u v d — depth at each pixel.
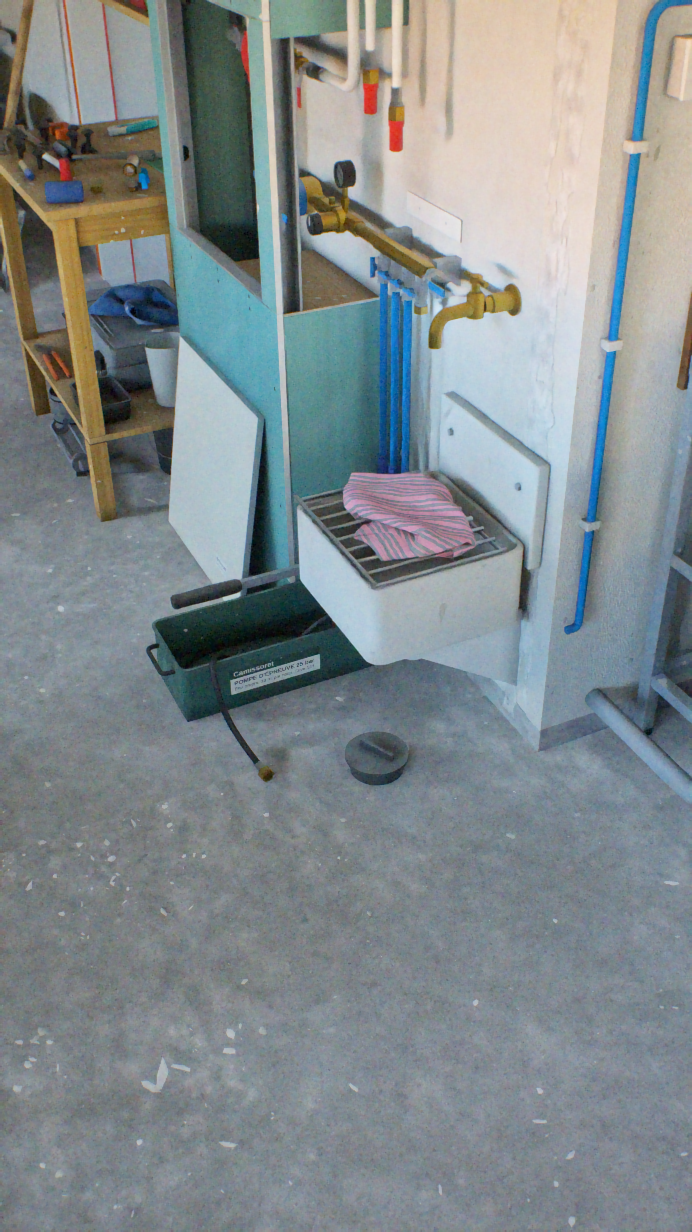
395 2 1.879
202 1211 1.638
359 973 1.957
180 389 2.916
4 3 4.960
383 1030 1.869
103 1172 1.685
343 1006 1.906
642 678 2.363
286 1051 1.840
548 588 2.184
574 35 1.712
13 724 2.474
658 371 1.997
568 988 1.930
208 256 2.573
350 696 2.538
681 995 1.917
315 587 2.290
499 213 2.007
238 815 2.254
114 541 3.053
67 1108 1.765
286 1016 1.891
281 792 2.303
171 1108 1.764
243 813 2.258
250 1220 1.627
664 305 1.928
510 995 1.920
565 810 2.257
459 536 2.114
